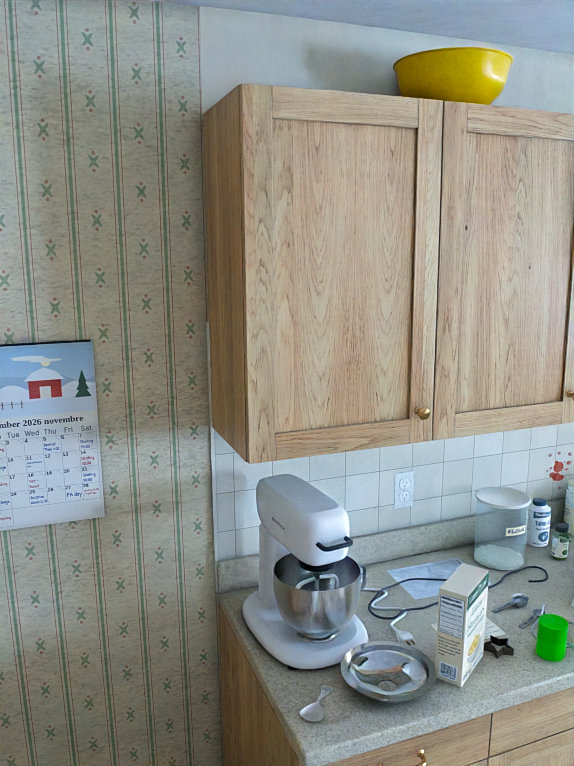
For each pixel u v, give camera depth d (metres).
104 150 1.446
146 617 1.693
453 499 1.970
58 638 1.619
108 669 1.682
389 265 1.403
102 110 1.429
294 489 1.533
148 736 1.760
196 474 1.668
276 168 1.276
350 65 1.609
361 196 1.350
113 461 1.586
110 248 1.491
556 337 1.602
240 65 1.515
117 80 1.428
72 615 1.621
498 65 1.456
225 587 1.736
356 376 1.425
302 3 1.450
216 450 1.671
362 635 1.484
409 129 1.360
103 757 1.725
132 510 1.626
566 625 1.419
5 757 1.627
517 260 1.518
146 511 1.639
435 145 1.379
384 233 1.384
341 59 1.598
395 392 1.467
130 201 1.487
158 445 1.618
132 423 1.585
